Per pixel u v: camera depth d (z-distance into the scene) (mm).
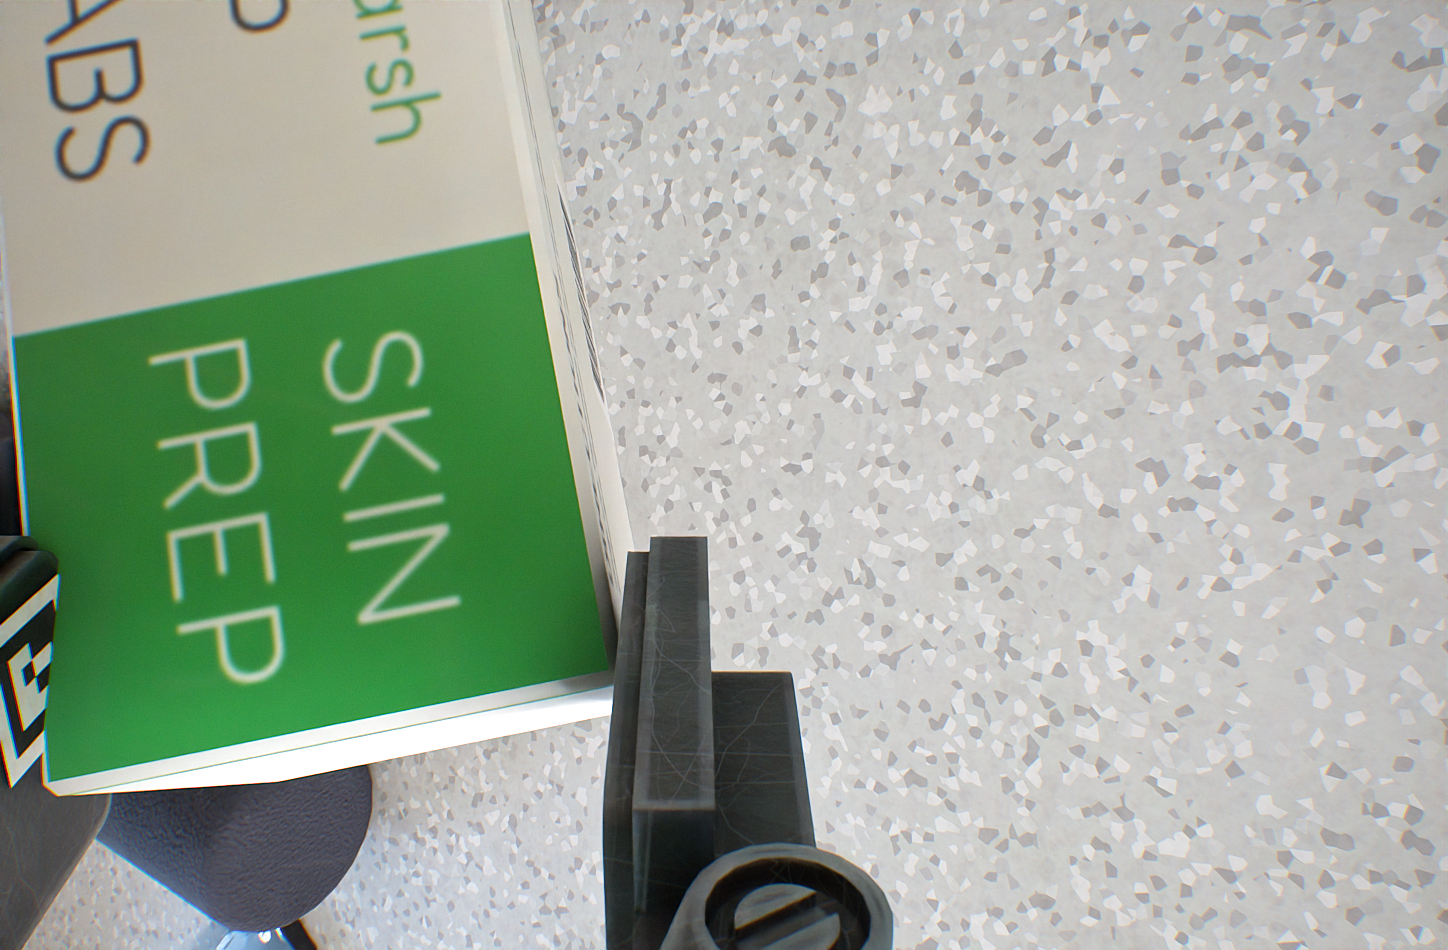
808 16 200
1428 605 156
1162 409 172
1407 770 158
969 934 196
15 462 352
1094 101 174
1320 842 165
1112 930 182
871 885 72
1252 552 167
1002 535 188
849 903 73
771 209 206
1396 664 158
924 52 189
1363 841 162
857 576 203
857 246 198
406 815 273
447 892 267
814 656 209
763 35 205
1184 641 173
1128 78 172
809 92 201
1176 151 169
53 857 110
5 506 346
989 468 188
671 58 216
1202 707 173
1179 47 167
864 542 201
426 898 271
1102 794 182
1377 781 161
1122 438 176
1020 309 183
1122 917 181
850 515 202
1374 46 154
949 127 187
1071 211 178
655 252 221
